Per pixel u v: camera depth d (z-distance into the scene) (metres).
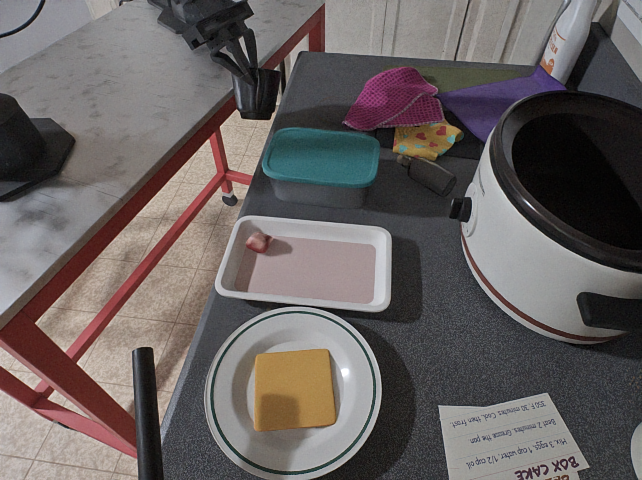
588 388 0.467
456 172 0.707
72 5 3.492
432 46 2.117
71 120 0.754
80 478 1.216
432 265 0.579
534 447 0.426
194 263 1.728
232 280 0.555
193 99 0.800
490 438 0.432
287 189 0.679
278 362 0.477
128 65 0.887
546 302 0.453
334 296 0.540
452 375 0.476
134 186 0.643
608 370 0.480
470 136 0.770
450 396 0.461
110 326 1.538
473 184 0.537
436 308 0.534
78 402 0.662
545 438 0.432
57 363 0.595
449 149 0.744
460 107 0.832
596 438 0.433
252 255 0.584
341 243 0.599
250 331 0.493
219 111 0.811
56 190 0.633
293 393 0.453
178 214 1.911
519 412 0.449
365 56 0.977
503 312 0.530
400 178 0.697
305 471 0.396
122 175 0.656
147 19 1.040
